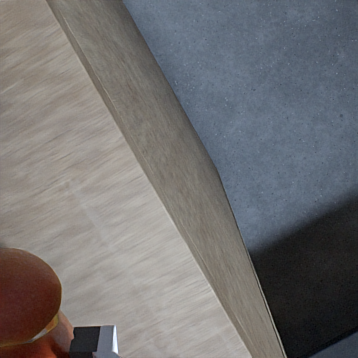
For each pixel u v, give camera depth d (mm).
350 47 1225
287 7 1208
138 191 258
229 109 1247
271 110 1249
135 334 271
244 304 364
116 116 264
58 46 246
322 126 1256
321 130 1258
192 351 273
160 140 401
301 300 1331
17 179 257
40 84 249
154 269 265
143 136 321
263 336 371
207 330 271
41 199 259
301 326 1343
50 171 256
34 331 200
